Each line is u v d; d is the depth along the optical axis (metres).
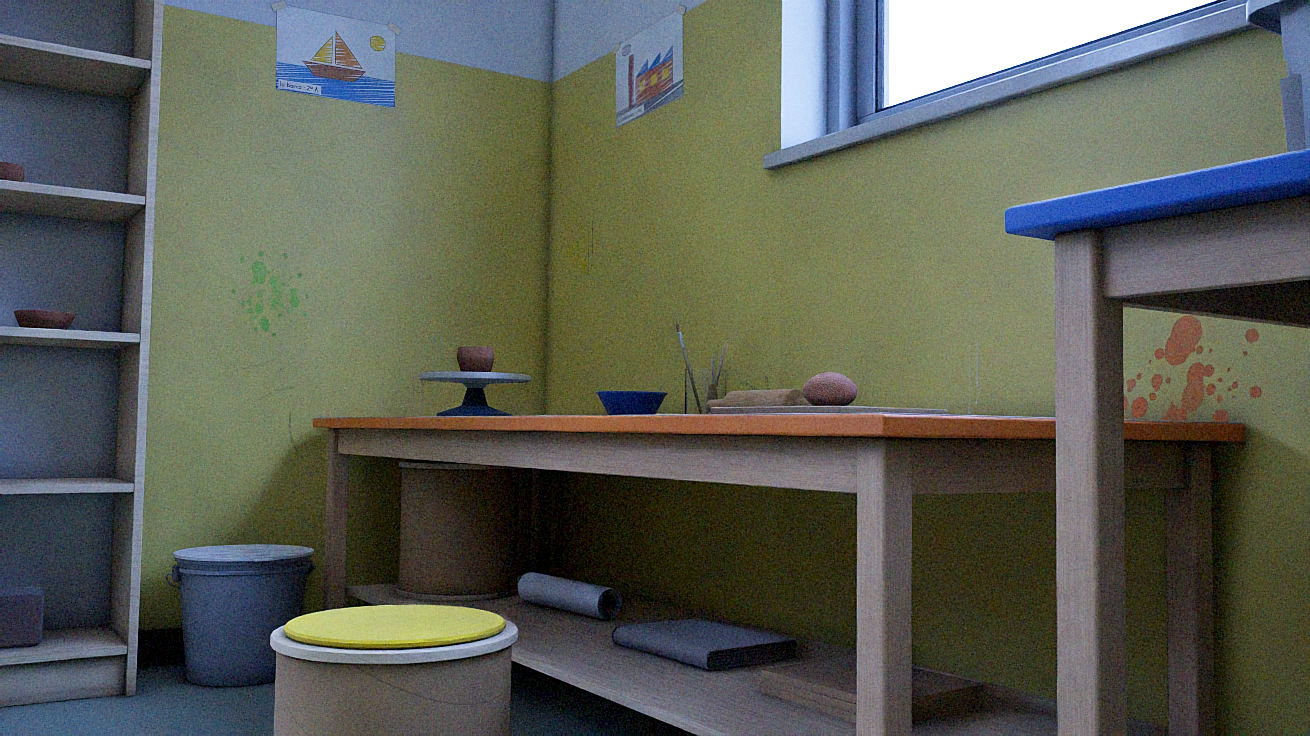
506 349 3.024
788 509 2.208
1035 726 1.475
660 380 2.609
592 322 2.886
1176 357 1.539
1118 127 1.630
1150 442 1.399
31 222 2.413
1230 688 1.457
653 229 2.663
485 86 3.021
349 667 1.201
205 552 2.442
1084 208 0.922
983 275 1.826
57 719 2.050
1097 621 0.930
